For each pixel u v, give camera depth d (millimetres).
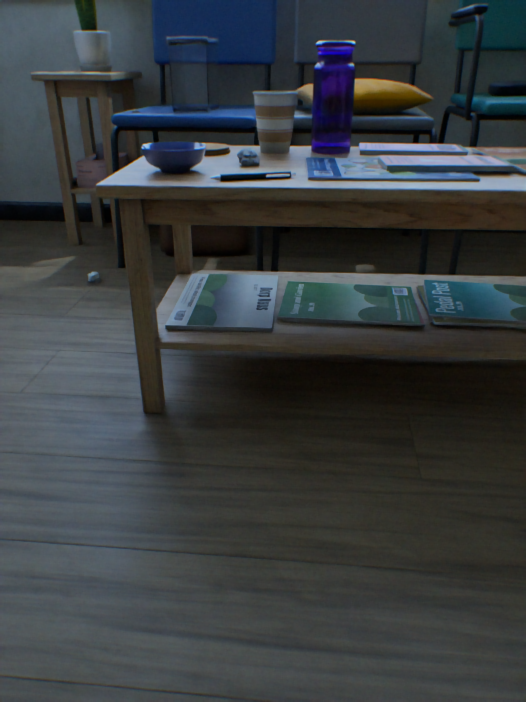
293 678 629
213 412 1101
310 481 922
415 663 645
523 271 1834
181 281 1313
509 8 1814
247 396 1154
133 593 729
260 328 1068
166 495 892
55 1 2037
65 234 2216
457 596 725
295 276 1344
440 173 939
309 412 1102
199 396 1154
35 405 1124
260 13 1882
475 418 1085
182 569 763
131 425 1062
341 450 995
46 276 1789
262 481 922
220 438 1026
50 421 1074
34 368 1257
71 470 946
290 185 877
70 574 756
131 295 991
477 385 1194
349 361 1288
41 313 1529
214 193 877
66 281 1749
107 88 1836
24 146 2277
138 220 930
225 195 877
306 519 846
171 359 1296
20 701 607
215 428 1054
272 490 903
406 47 1880
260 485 913
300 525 835
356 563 772
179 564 770
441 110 2076
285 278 1332
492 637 674
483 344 1024
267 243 2112
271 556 783
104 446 1005
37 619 695
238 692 616
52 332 1423
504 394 1162
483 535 818
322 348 1018
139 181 904
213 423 1068
